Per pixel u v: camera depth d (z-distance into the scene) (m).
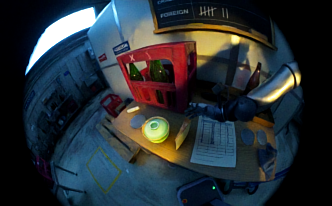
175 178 0.784
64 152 1.057
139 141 0.395
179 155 0.317
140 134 0.424
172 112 0.496
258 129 0.273
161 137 0.315
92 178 0.753
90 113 2.063
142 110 0.553
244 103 0.133
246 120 0.136
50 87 1.099
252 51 0.239
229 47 0.328
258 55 0.222
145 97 0.579
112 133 1.271
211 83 0.556
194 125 0.408
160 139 0.323
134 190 0.698
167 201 0.570
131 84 0.511
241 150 0.249
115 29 0.551
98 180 0.749
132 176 0.848
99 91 3.153
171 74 0.637
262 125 0.274
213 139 0.329
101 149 1.178
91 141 1.321
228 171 0.210
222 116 0.191
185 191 0.504
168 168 0.893
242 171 0.181
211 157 0.275
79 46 1.669
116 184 0.745
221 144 0.301
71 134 1.533
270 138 0.195
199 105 0.272
